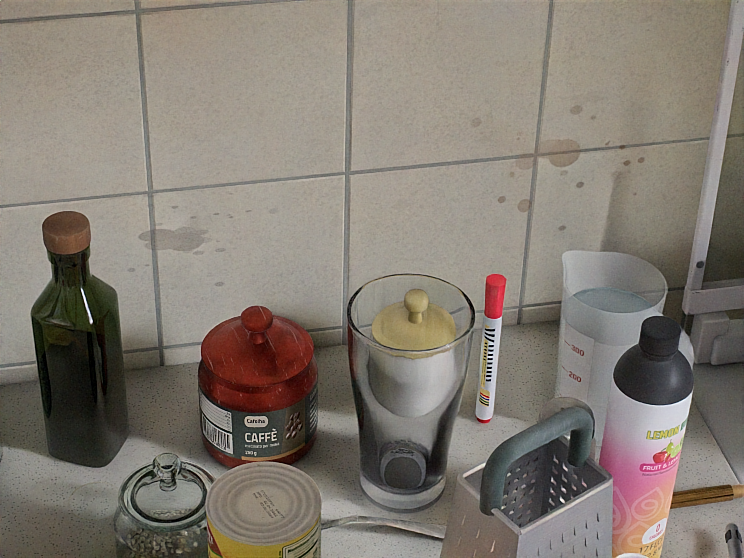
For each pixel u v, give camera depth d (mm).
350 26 1172
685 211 1343
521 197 1298
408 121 1231
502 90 1232
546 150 1275
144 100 1173
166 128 1189
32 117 1160
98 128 1177
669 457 1074
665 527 1130
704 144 1305
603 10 1209
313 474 1220
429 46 1195
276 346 1190
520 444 898
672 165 1311
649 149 1296
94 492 1199
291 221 1263
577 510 926
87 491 1200
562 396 1245
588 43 1224
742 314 1428
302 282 1302
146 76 1160
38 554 1148
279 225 1263
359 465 1230
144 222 1235
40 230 1219
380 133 1232
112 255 1246
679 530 1183
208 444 1226
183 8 1135
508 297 1358
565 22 1208
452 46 1200
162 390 1293
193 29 1146
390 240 1295
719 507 1203
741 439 1282
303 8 1154
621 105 1265
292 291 1305
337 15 1164
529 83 1234
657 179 1316
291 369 1182
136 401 1282
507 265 1337
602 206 1321
